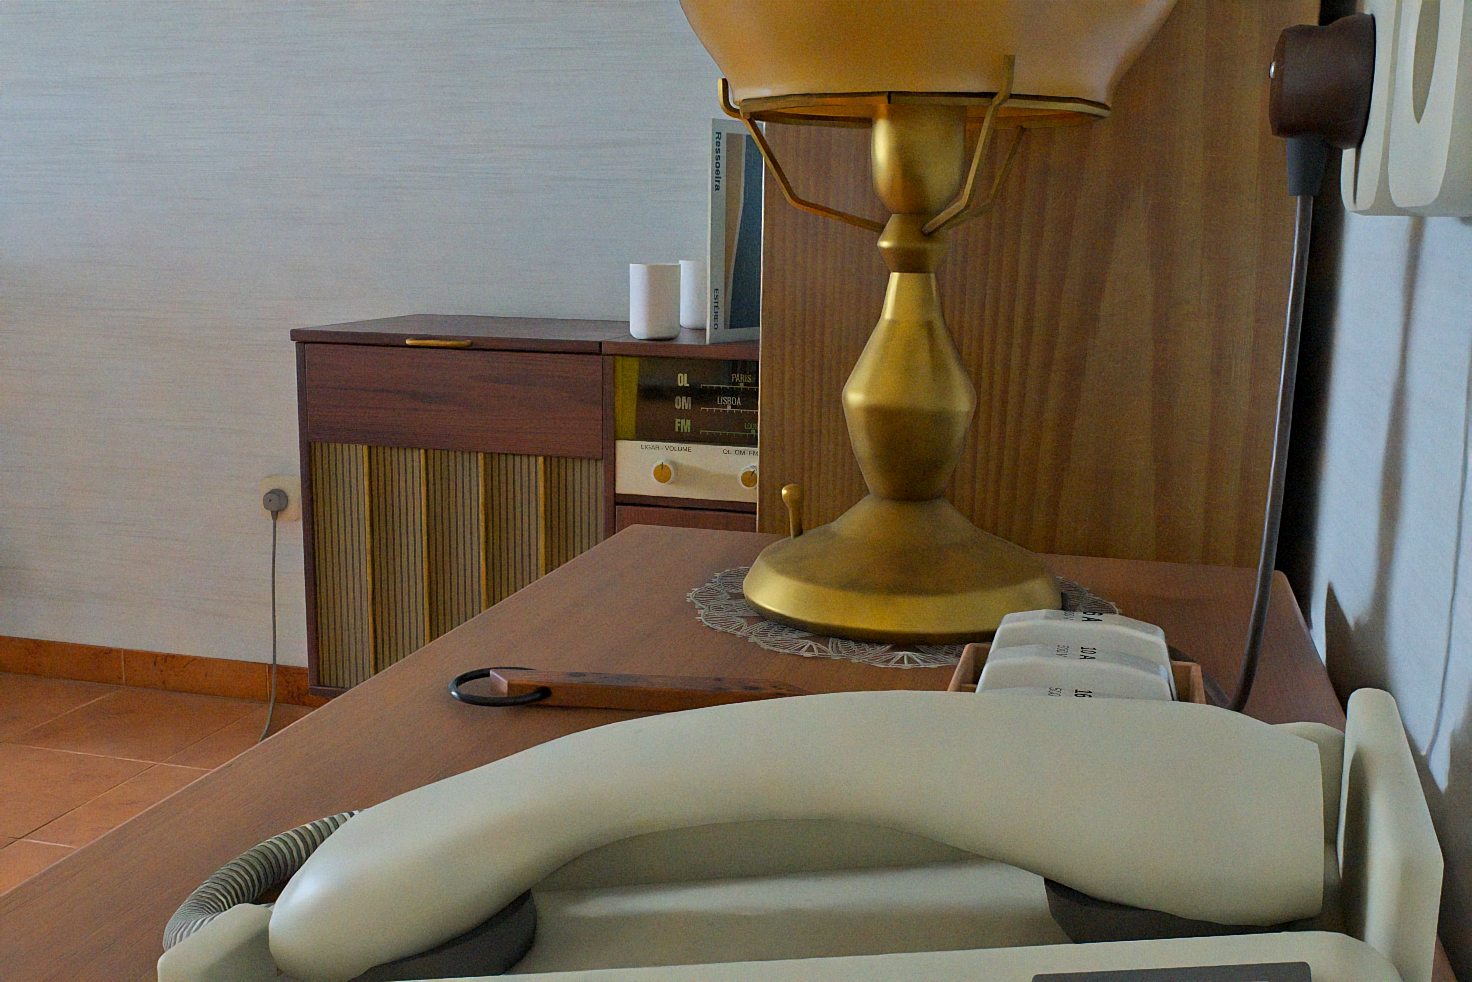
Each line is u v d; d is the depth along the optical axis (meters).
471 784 0.275
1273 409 0.798
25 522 2.964
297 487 2.742
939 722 0.242
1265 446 0.802
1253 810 0.217
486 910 0.274
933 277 0.637
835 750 0.242
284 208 2.690
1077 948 0.207
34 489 2.945
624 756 0.259
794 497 0.670
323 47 2.615
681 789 0.250
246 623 2.866
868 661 0.579
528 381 2.144
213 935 0.280
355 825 0.285
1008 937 0.251
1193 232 0.793
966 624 0.599
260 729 2.726
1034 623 0.469
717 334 2.090
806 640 0.605
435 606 2.258
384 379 2.206
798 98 0.573
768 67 0.577
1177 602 0.681
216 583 2.868
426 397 2.192
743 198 2.096
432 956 0.273
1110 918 0.227
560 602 0.664
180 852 0.399
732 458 2.084
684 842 0.310
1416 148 0.369
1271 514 0.482
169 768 2.529
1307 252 0.478
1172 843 0.217
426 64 2.569
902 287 0.634
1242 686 0.497
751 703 0.266
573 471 2.158
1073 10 0.540
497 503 2.200
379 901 0.268
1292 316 0.479
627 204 2.515
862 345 0.851
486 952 0.278
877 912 0.273
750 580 0.657
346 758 0.469
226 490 2.826
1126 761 0.226
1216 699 0.530
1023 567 0.637
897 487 0.642
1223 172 0.784
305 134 2.653
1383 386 0.619
